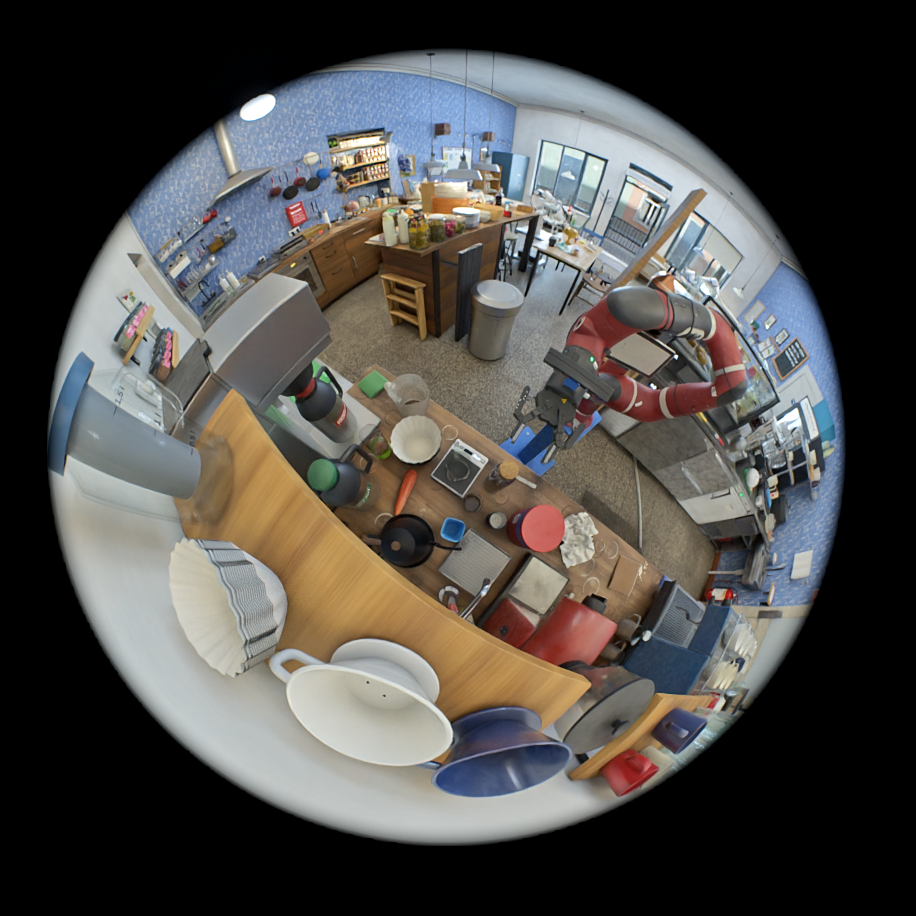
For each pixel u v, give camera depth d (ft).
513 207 5.674
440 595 2.117
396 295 6.129
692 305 0.673
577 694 0.401
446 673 0.472
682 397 1.416
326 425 2.108
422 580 2.196
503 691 0.438
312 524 0.620
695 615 1.347
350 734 0.240
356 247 6.448
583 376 1.010
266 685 0.331
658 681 0.759
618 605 1.978
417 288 5.517
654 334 1.531
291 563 0.575
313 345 1.260
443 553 2.295
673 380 3.168
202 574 0.350
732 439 2.600
